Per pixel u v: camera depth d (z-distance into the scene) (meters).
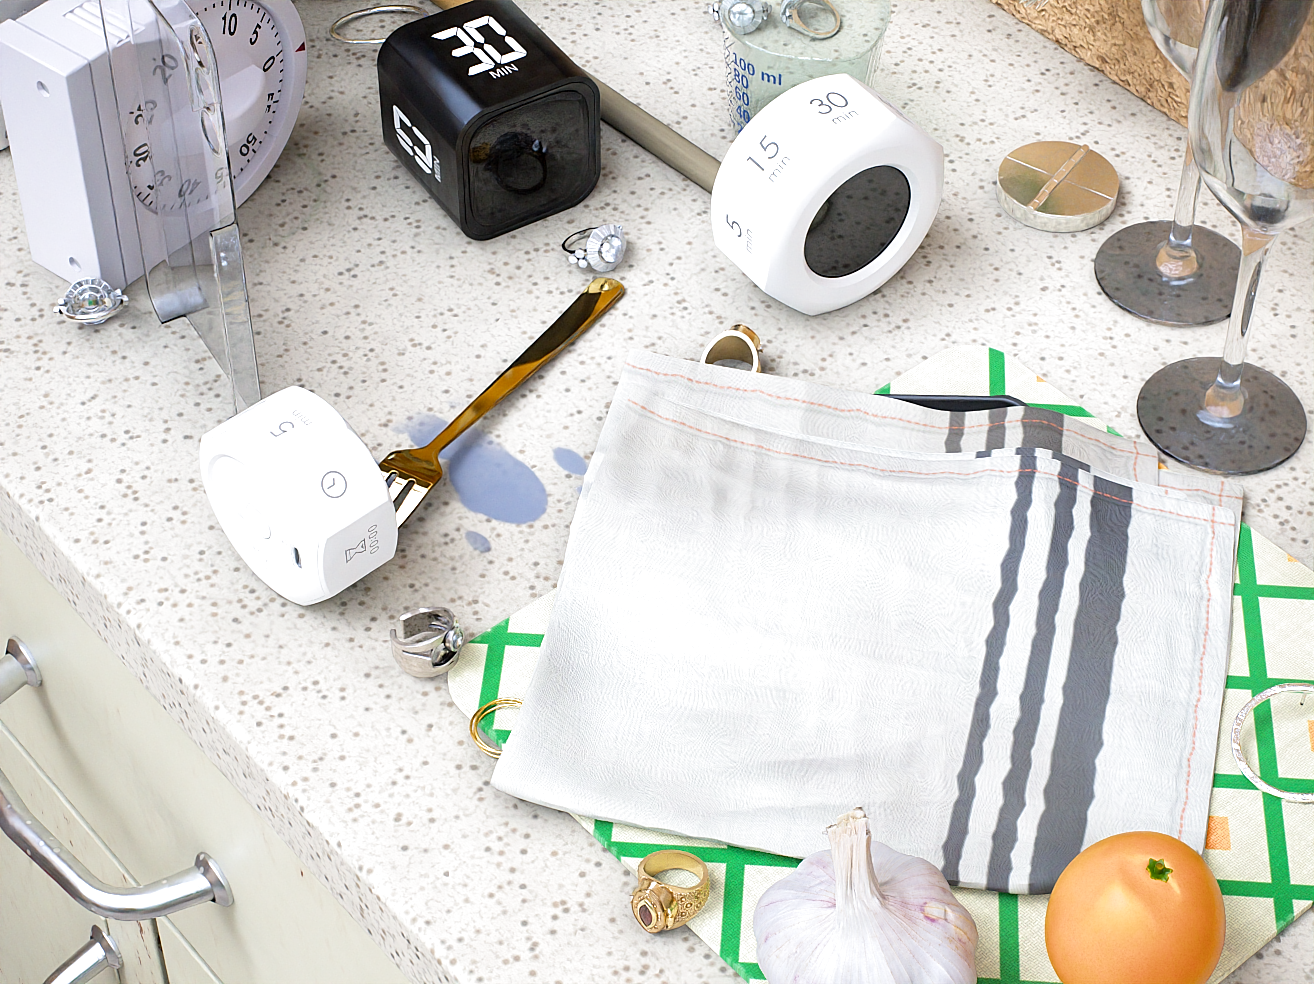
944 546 0.868
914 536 0.870
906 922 0.729
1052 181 1.012
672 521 0.872
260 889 0.899
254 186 1.012
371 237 1.000
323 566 0.836
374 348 0.957
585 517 0.872
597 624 0.854
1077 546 0.873
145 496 0.904
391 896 0.791
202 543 0.890
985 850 0.793
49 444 0.922
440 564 0.884
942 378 0.944
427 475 0.898
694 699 0.834
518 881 0.795
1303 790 0.817
